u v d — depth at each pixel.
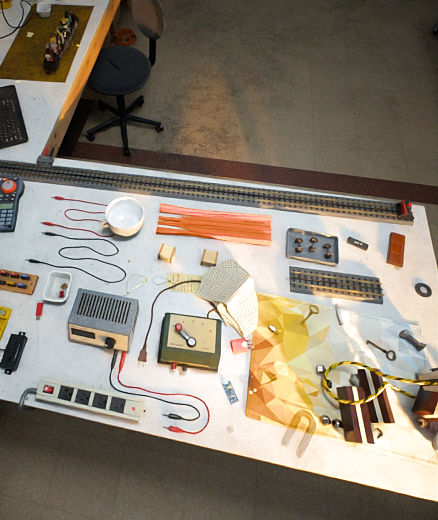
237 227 1.083
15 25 1.699
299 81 2.753
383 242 1.057
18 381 0.911
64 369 0.920
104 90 2.053
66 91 1.450
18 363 0.926
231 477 1.537
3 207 1.144
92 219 1.137
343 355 0.903
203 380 0.892
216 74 2.836
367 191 2.228
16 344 0.936
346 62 2.838
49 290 1.014
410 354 0.897
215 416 0.852
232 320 0.946
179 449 1.596
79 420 1.671
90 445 1.619
